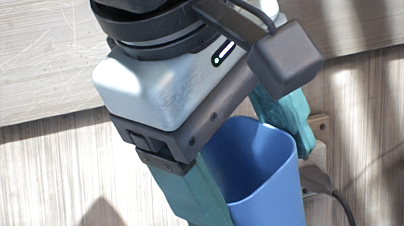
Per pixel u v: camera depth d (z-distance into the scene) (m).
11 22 0.814
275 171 0.631
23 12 0.816
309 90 0.994
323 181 0.948
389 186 1.081
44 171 0.892
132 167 0.931
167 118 0.502
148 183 0.944
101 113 0.899
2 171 0.874
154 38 0.489
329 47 0.963
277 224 0.596
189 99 0.508
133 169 0.932
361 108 1.030
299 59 0.445
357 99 1.024
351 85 1.015
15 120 0.842
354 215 1.072
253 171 0.643
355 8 0.962
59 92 0.852
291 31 0.449
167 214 0.965
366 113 1.035
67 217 0.917
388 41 0.992
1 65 0.822
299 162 0.969
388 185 1.080
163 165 0.536
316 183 0.947
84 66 0.855
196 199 0.545
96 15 0.501
